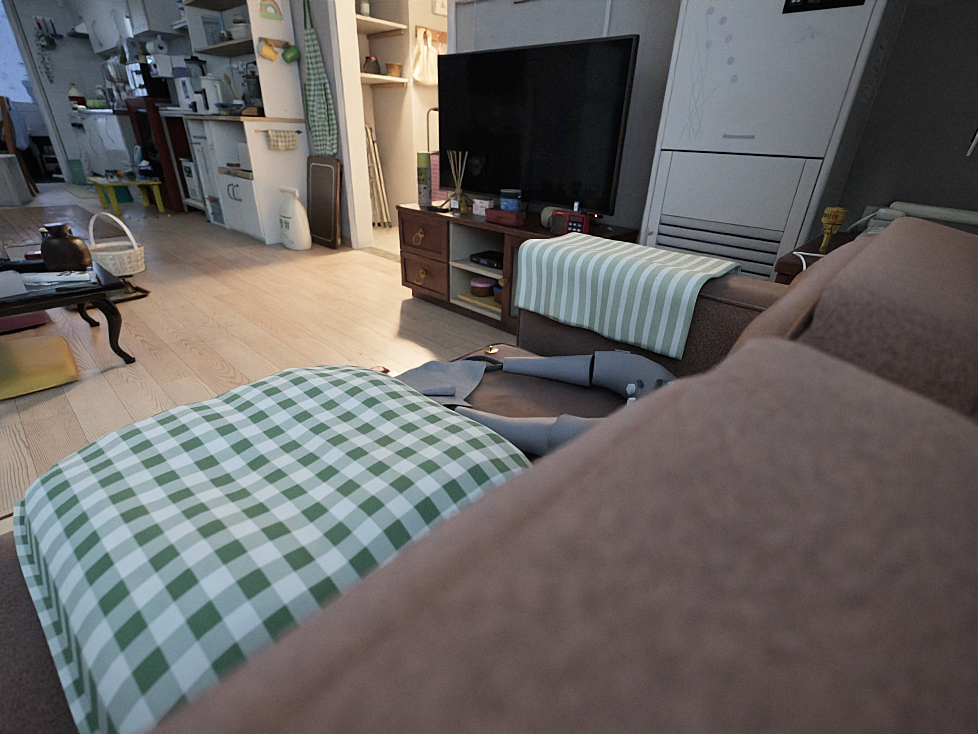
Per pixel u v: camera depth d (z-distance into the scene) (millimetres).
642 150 1765
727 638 64
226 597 284
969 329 199
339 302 2322
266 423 449
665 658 61
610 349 797
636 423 140
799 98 1122
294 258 3053
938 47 1183
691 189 1352
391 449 417
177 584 288
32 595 343
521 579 68
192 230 3716
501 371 779
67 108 5772
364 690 55
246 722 67
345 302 2326
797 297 278
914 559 83
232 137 3516
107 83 5951
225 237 3534
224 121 3445
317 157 3229
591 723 53
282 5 2942
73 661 304
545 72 1720
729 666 61
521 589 67
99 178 4317
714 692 58
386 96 3722
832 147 1108
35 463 1172
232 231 3736
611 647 61
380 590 91
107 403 1429
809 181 1158
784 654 64
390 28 3369
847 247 412
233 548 309
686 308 668
